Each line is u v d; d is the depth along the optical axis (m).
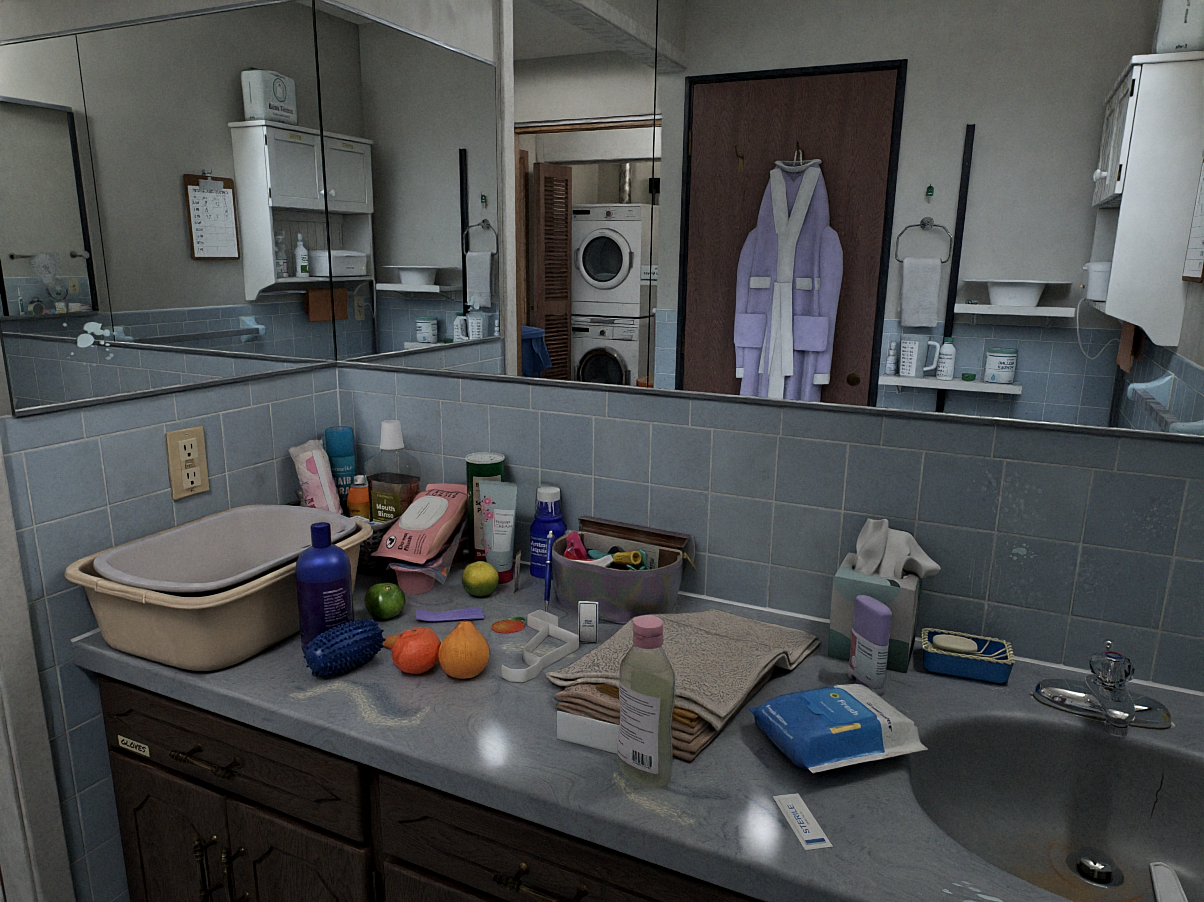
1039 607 1.195
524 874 0.948
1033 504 1.170
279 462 1.565
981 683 1.150
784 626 1.318
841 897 0.769
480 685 1.126
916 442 1.220
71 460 1.204
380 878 1.085
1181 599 1.116
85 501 1.230
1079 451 1.131
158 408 1.322
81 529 1.229
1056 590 1.180
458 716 1.050
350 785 1.045
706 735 0.997
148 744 1.219
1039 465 1.156
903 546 1.204
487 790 0.933
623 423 1.421
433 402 1.586
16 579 1.140
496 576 1.407
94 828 1.303
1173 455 1.085
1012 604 1.210
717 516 1.382
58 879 1.244
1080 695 1.074
